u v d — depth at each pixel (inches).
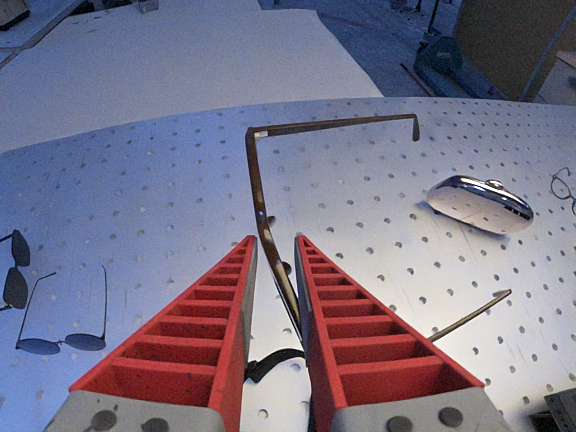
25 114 30.96
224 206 21.13
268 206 21.33
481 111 31.40
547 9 69.27
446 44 96.53
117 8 59.85
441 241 20.33
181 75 35.47
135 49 41.11
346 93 34.04
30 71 38.43
